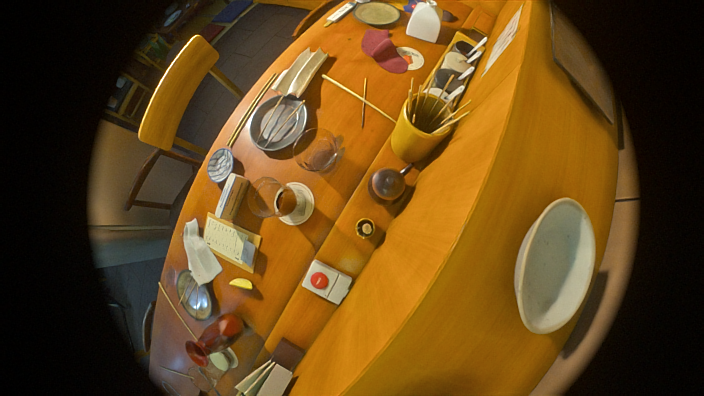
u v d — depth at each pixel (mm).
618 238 97
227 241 427
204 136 1218
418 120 346
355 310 235
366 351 122
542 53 124
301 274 427
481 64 340
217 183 442
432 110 309
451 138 283
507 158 115
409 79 462
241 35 1299
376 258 327
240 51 1280
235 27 1313
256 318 417
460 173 165
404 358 105
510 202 112
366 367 105
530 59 123
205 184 442
